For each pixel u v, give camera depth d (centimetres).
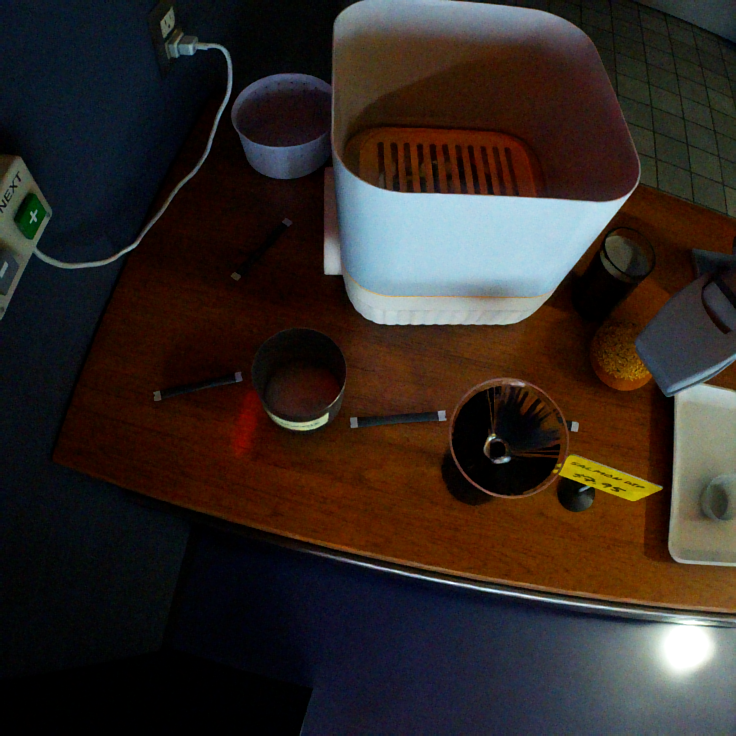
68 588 78.4
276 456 70.5
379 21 61.0
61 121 54.0
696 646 146.5
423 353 76.3
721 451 73.4
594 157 60.5
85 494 81.1
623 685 142.4
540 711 139.5
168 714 75.6
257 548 152.0
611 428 74.2
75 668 82.6
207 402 72.3
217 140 87.0
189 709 82.9
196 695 94.7
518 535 68.8
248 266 78.7
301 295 78.2
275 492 69.0
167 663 116.4
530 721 138.4
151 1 62.2
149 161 77.9
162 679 98.6
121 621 102.7
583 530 69.3
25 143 49.1
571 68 63.0
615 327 73.2
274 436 71.4
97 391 71.8
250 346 75.2
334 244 69.9
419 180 71.9
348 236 58.8
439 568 67.0
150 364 73.6
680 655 145.6
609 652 145.9
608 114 56.4
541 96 69.8
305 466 70.3
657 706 139.9
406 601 149.4
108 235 72.4
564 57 63.0
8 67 42.1
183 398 72.3
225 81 95.7
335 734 135.1
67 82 52.4
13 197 44.0
